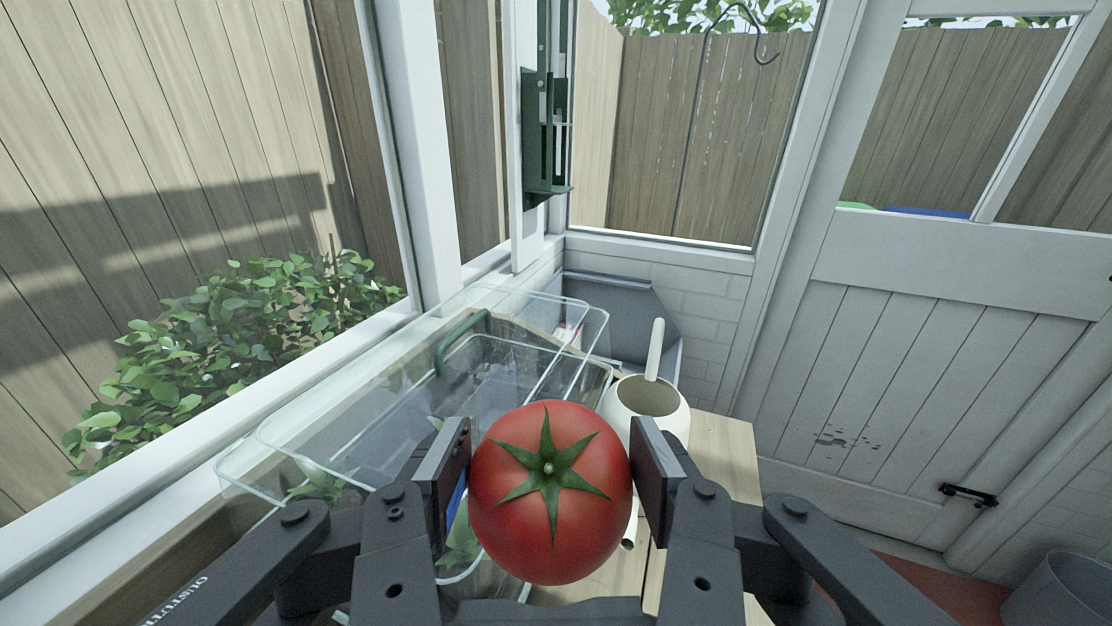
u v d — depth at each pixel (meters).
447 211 0.586
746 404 1.203
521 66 0.659
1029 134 0.717
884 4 0.707
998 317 0.871
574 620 0.057
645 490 0.108
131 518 0.304
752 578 0.079
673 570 0.059
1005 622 1.017
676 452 0.110
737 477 0.460
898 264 0.888
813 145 0.810
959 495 1.068
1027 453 0.968
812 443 1.194
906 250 0.870
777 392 1.159
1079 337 0.834
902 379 1.011
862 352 1.018
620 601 0.061
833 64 0.740
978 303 0.864
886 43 0.730
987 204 0.786
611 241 1.074
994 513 1.042
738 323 1.049
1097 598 0.951
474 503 0.112
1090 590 0.961
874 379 1.037
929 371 0.977
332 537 0.077
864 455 1.149
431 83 0.500
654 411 0.458
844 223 0.890
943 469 1.080
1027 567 1.059
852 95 0.783
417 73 0.473
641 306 1.054
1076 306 0.802
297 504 0.079
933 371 0.974
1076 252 0.764
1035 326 0.853
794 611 0.076
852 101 0.787
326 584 0.075
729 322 1.053
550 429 0.120
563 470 0.114
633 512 0.258
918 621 0.055
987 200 0.786
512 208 0.755
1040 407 0.911
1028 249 0.790
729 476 0.461
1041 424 0.927
